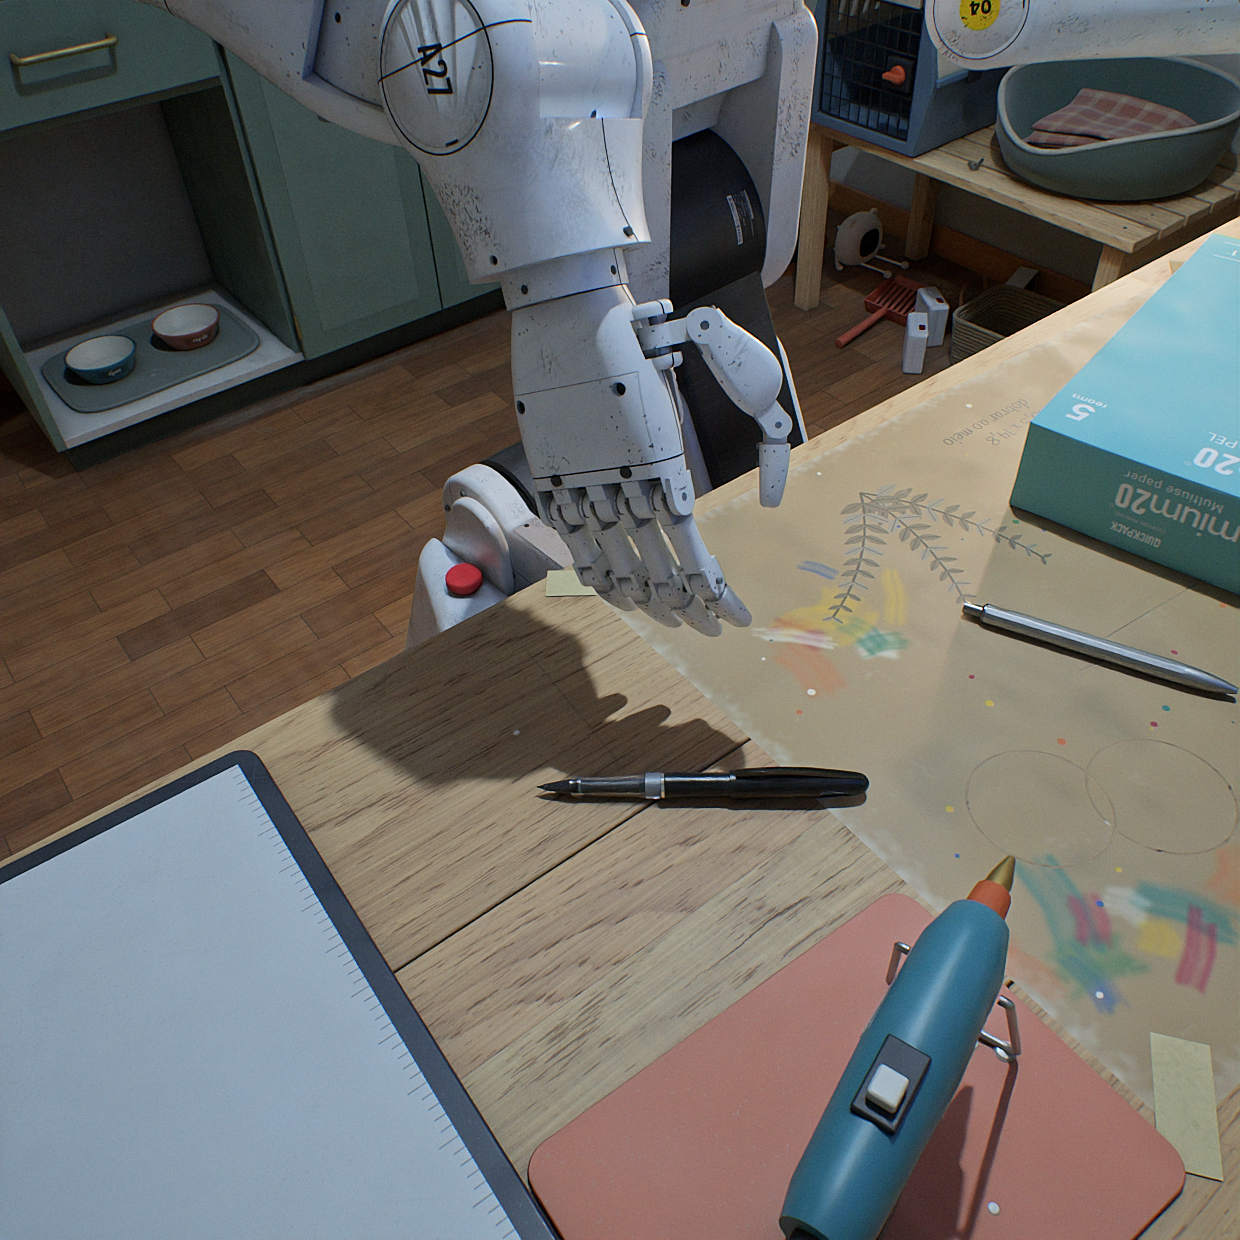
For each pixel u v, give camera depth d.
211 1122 0.423
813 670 0.592
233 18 0.457
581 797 0.538
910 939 0.473
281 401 2.199
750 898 0.494
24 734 1.585
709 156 0.868
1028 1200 0.397
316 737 0.573
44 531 1.926
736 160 0.876
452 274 2.247
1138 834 0.509
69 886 0.503
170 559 1.856
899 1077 0.313
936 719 0.564
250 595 1.782
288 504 1.953
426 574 1.238
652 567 0.505
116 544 1.892
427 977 0.473
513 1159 0.418
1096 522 0.652
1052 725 0.558
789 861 0.507
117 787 1.508
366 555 1.843
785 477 0.478
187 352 2.164
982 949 0.348
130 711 1.609
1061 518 0.666
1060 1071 0.430
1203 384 0.664
